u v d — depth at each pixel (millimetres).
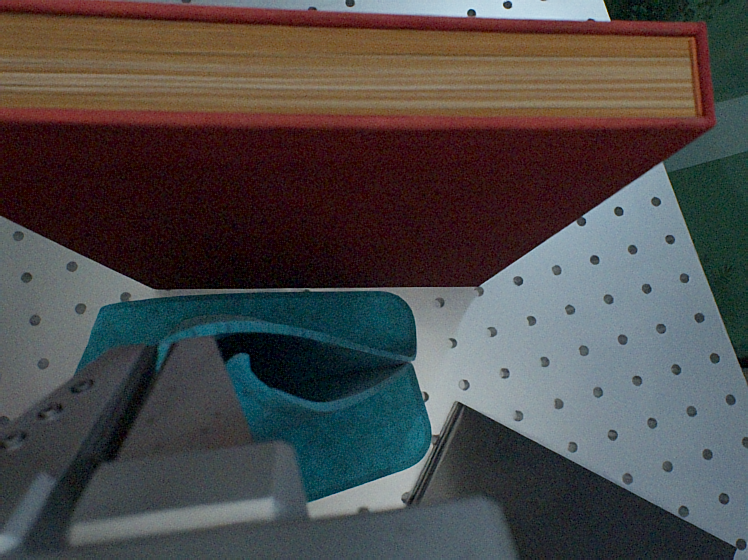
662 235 338
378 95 121
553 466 302
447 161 136
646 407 320
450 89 122
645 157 137
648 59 125
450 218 185
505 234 208
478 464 300
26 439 80
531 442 303
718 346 329
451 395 315
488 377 318
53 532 67
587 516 298
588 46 125
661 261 336
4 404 300
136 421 80
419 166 139
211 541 50
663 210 341
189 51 121
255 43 121
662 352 326
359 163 136
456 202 168
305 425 305
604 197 167
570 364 322
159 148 125
